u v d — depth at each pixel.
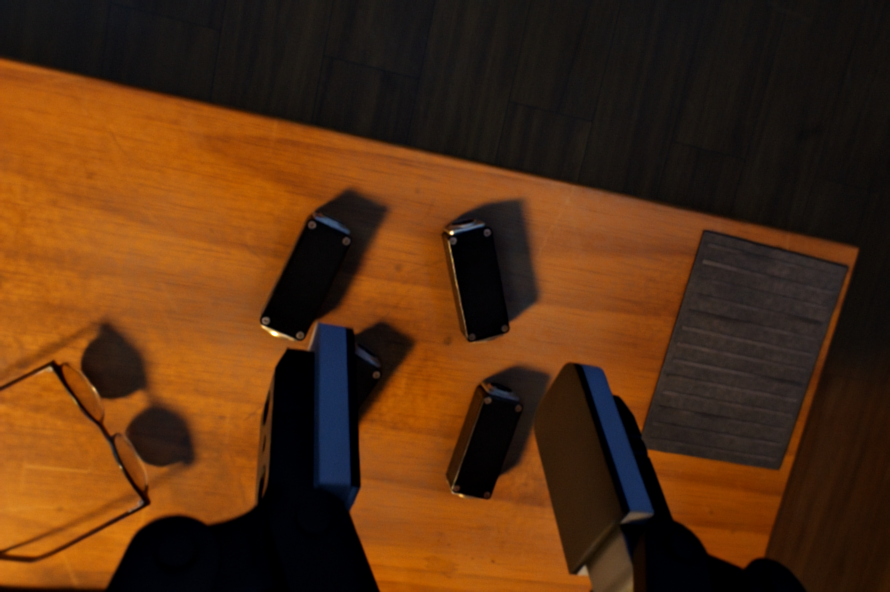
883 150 1.810
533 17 1.552
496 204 0.660
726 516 0.790
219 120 0.593
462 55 1.535
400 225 0.644
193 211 0.604
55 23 1.358
